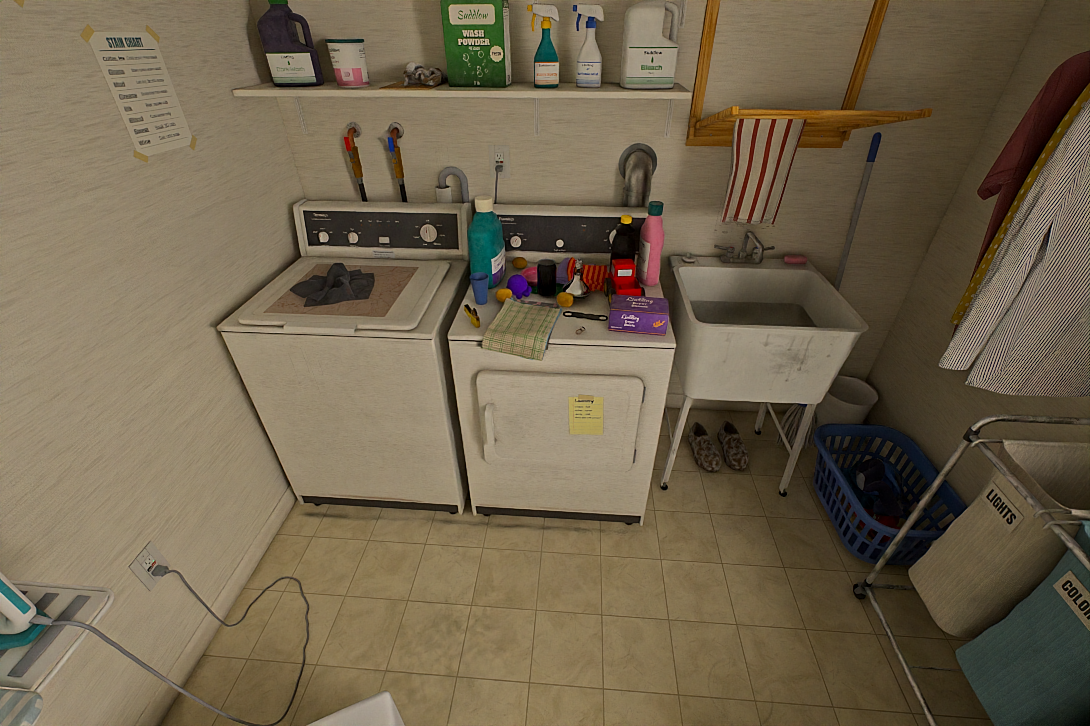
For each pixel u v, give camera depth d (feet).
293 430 5.755
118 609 4.202
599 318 5.032
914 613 5.499
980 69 5.360
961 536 4.325
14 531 3.385
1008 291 3.470
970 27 5.155
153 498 4.515
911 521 4.779
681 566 5.986
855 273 6.829
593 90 5.071
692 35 5.382
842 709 4.735
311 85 5.450
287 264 6.447
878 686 4.897
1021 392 4.050
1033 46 5.106
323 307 5.125
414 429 5.594
